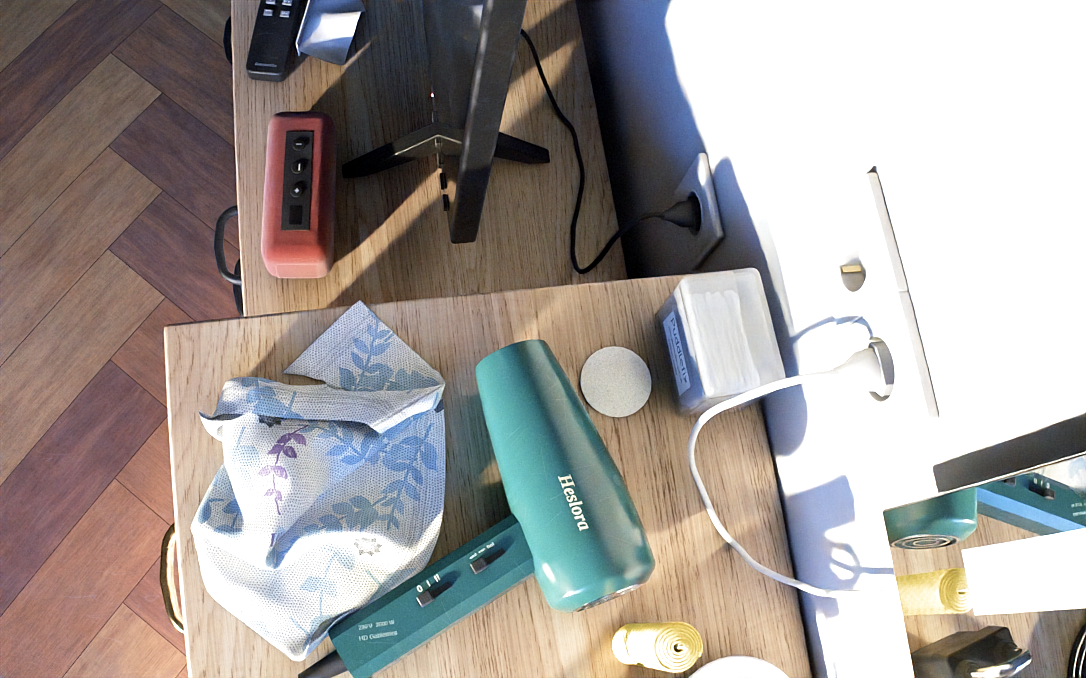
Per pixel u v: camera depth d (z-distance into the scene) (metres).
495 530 0.664
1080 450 0.412
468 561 0.654
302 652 0.655
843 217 0.595
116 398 1.432
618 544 0.636
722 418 0.762
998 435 0.474
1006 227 0.450
